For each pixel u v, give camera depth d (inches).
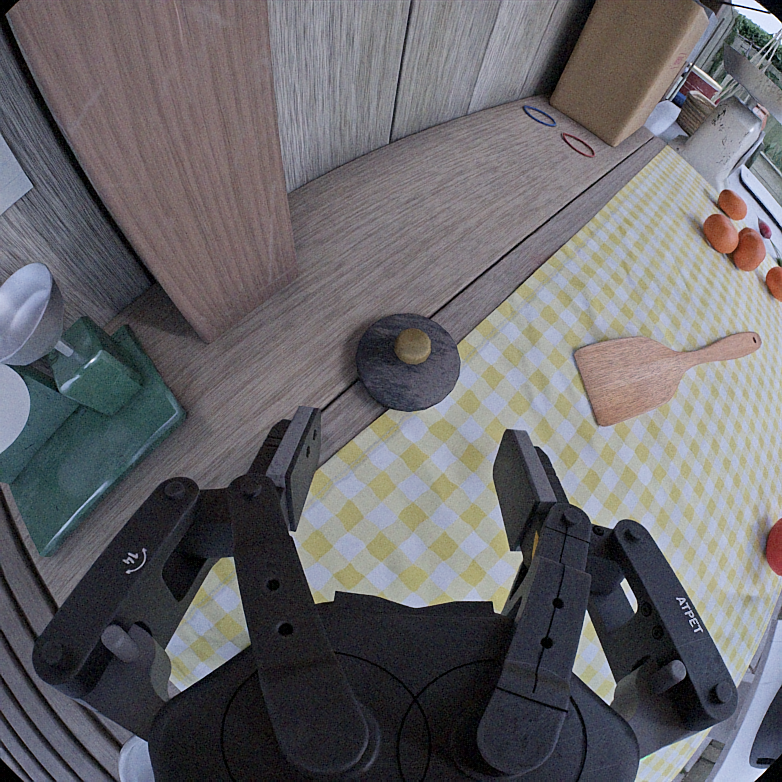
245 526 2.78
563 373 8.68
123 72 2.26
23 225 4.17
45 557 5.66
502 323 8.93
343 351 8.23
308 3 4.78
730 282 11.53
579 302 9.47
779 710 5.43
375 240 9.37
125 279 7.52
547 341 8.93
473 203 10.33
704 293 10.82
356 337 8.38
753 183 19.53
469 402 8.14
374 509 7.18
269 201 5.96
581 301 9.50
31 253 4.73
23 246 4.45
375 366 7.71
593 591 3.17
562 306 9.32
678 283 10.69
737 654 6.30
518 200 10.69
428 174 10.57
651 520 7.63
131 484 6.67
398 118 10.27
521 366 8.60
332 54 6.49
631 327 9.55
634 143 14.35
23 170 3.44
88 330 5.27
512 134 12.23
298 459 3.75
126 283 7.63
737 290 11.47
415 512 7.24
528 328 8.99
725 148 13.65
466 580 6.83
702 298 10.69
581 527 3.07
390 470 7.47
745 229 11.71
